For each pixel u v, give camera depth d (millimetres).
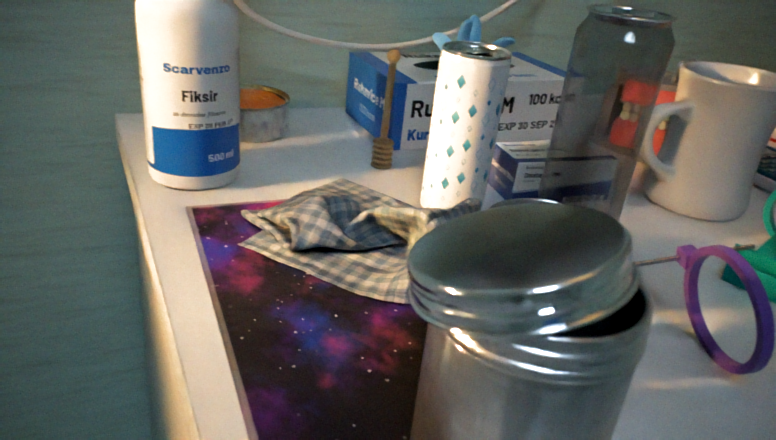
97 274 734
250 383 325
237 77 508
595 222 254
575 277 214
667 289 458
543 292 212
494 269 231
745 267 347
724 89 523
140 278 740
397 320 386
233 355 343
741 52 1016
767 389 370
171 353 372
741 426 340
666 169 568
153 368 690
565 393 226
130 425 848
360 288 410
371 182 573
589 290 215
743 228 565
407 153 648
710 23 960
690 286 403
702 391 362
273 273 418
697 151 553
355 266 434
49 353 754
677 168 568
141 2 464
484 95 469
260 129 625
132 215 720
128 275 751
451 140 487
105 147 675
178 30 460
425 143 663
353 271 428
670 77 685
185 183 513
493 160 585
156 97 485
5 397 756
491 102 475
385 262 442
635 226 547
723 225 567
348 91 730
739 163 548
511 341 221
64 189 677
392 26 748
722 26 973
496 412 235
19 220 673
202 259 425
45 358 755
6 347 729
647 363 379
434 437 262
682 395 357
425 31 769
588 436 240
